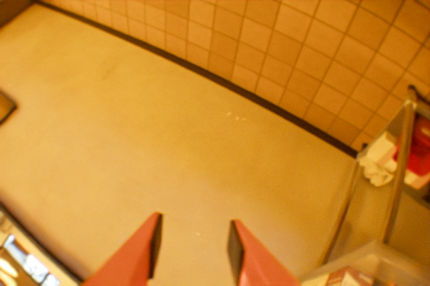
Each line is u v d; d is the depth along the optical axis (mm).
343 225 1393
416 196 1418
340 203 1455
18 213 1247
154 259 99
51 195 1322
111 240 1253
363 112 1424
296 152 1590
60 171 1393
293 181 1497
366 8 1031
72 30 1959
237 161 1526
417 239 1372
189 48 1770
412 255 1321
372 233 1379
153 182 1422
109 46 1885
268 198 1437
